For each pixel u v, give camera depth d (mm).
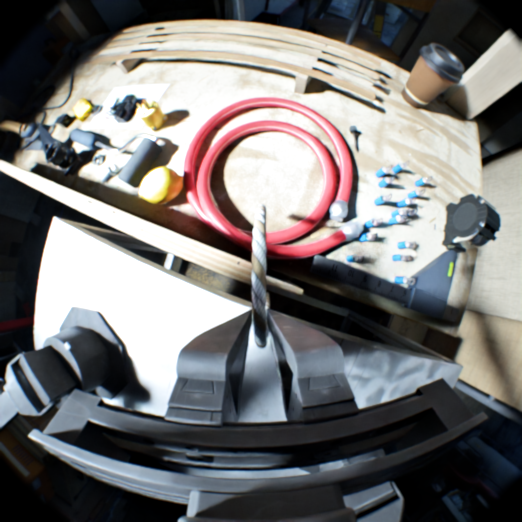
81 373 204
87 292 288
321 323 1068
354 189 266
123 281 290
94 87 275
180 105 271
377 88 278
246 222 262
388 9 1066
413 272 262
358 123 272
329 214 264
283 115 271
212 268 159
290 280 718
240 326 98
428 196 268
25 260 1055
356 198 266
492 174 557
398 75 282
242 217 263
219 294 303
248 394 284
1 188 690
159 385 282
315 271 249
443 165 272
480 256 583
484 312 497
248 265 160
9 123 197
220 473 272
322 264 249
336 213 242
